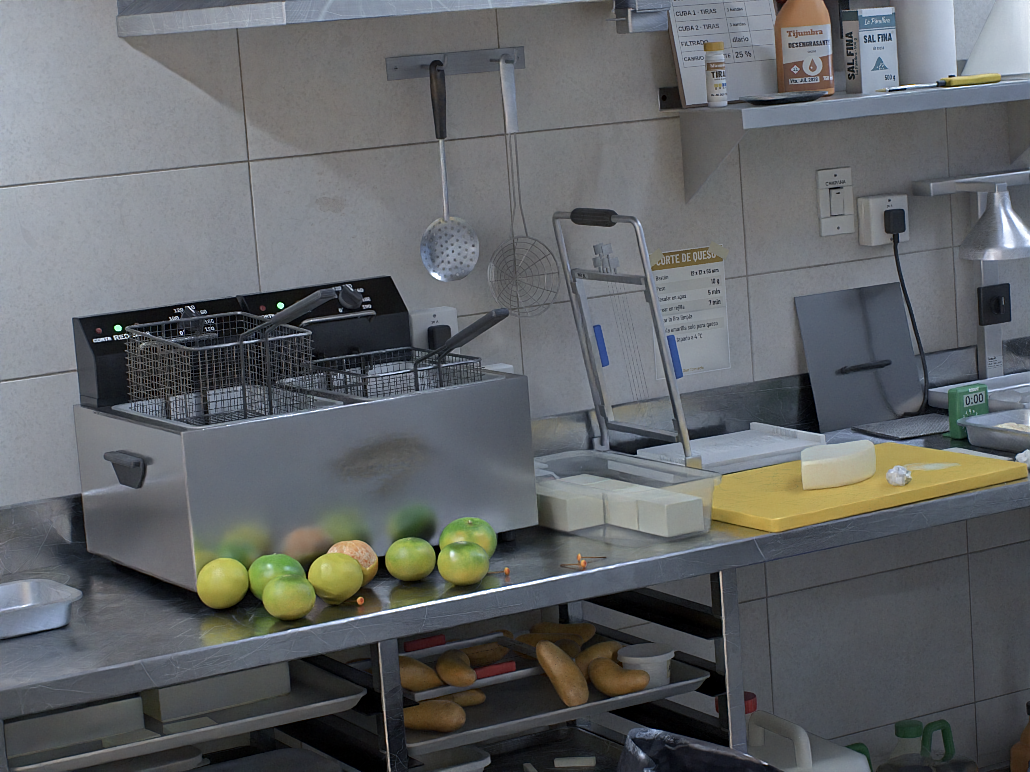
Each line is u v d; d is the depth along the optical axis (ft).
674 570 11.672
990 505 12.569
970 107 15.042
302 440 11.494
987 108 15.107
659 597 12.927
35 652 10.677
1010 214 14.392
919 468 12.881
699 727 12.711
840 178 14.585
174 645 10.622
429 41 13.237
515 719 12.209
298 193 12.948
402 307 12.921
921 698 15.267
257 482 11.394
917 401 14.828
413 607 11.019
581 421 13.823
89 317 12.183
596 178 13.812
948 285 15.082
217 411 12.373
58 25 12.241
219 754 12.802
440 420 11.863
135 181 12.509
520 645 12.895
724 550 11.800
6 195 12.191
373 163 13.142
